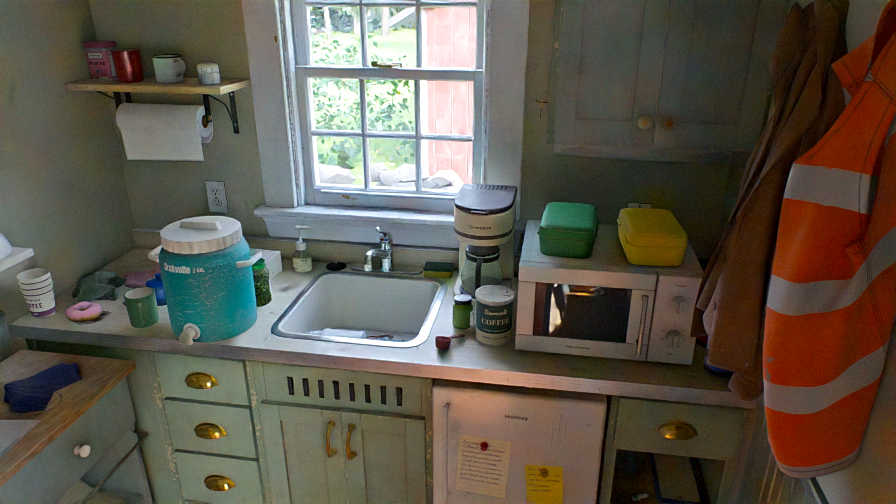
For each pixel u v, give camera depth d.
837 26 1.092
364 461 1.866
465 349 1.733
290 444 1.888
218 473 1.971
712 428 1.622
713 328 1.329
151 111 2.049
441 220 2.120
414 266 2.236
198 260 1.671
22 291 1.845
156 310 1.855
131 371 1.780
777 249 0.982
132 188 2.333
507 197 1.889
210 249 1.680
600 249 1.703
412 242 2.210
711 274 1.384
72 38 2.031
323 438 1.858
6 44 1.792
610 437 1.706
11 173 1.837
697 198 2.008
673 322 1.599
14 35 1.816
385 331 2.215
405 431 1.790
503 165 2.050
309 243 2.270
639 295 1.586
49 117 1.961
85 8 2.077
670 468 1.947
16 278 1.879
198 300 1.704
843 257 0.913
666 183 2.006
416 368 1.677
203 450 1.945
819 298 0.940
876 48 0.884
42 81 1.925
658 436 1.658
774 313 0.979
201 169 2.257
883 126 0.832
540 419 1.674
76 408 1.588
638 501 1.837
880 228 0.878
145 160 2.280
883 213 0.872
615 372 1.631
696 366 1.658
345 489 1.909
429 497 1.892
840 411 0.988
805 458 1.039
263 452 1.933
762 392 1.379
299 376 1.801
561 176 2.053
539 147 2.029
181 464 1.983
